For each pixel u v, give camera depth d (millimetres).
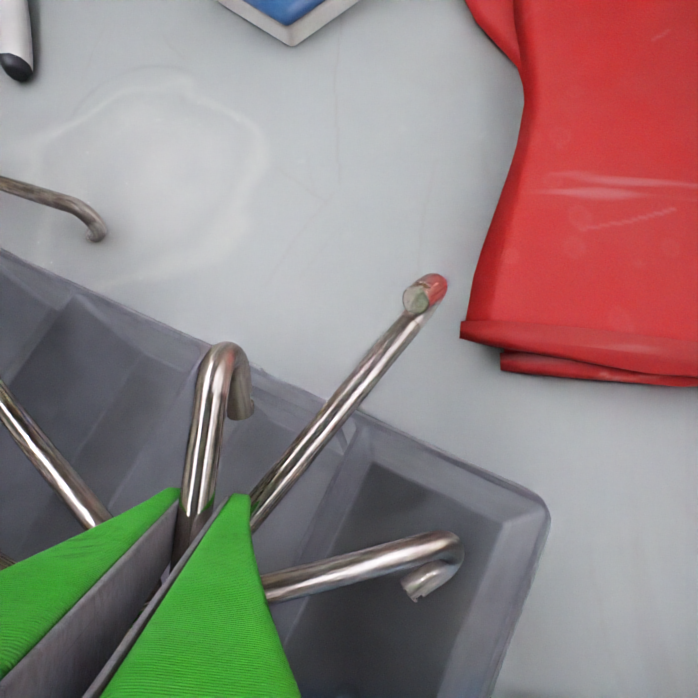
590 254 157
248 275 189
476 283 162
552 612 139
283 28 223
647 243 157
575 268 156
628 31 192
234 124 218
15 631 52
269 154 209
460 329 157
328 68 225
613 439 154
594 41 193
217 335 181
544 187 170
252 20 237
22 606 56
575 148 175
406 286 181
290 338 178
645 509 146
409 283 181
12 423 117
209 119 220
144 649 51
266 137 213
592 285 153
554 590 141
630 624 136
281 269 188
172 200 205
